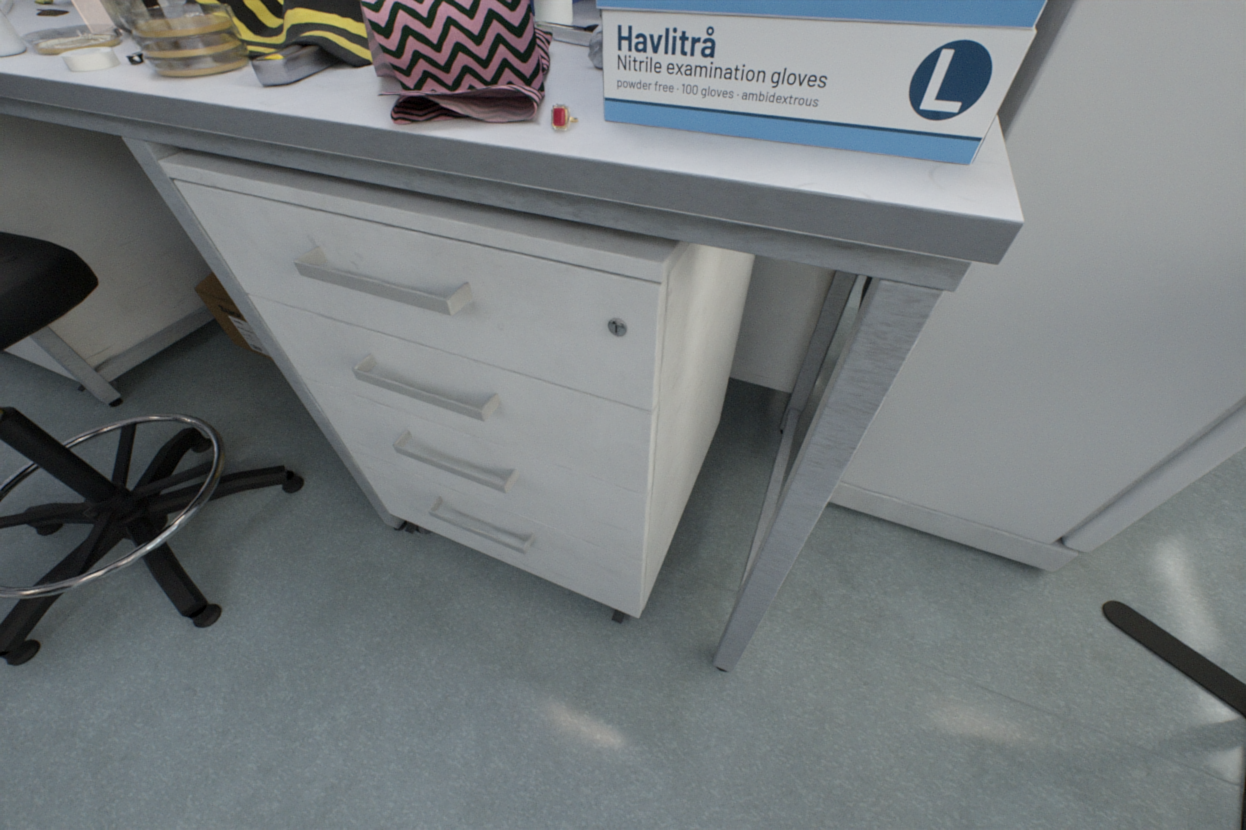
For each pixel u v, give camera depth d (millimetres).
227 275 661
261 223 556
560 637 996
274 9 589
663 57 325
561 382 537
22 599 968
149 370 1578
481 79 403
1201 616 1004
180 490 1123
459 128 362
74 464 957
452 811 810
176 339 1562
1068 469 872
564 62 494
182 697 932
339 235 517
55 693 940
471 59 390
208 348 1650
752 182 289
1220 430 734
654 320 428
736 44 304
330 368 732
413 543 1144
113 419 1432
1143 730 872
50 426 1417
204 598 1015
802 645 978
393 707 915
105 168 1328
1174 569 1072
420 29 369
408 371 649
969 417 880
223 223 586
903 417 935
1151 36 505
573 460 637
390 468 909
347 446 920
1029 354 765
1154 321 671
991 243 262
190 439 1284
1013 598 1035
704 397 851
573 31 540
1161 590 1041
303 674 956
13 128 1163
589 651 977
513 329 509
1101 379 749
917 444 964
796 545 566
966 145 294
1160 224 601
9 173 1178
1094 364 738
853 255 323
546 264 433
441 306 474
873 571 1080
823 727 883
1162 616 1005
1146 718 884
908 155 308
